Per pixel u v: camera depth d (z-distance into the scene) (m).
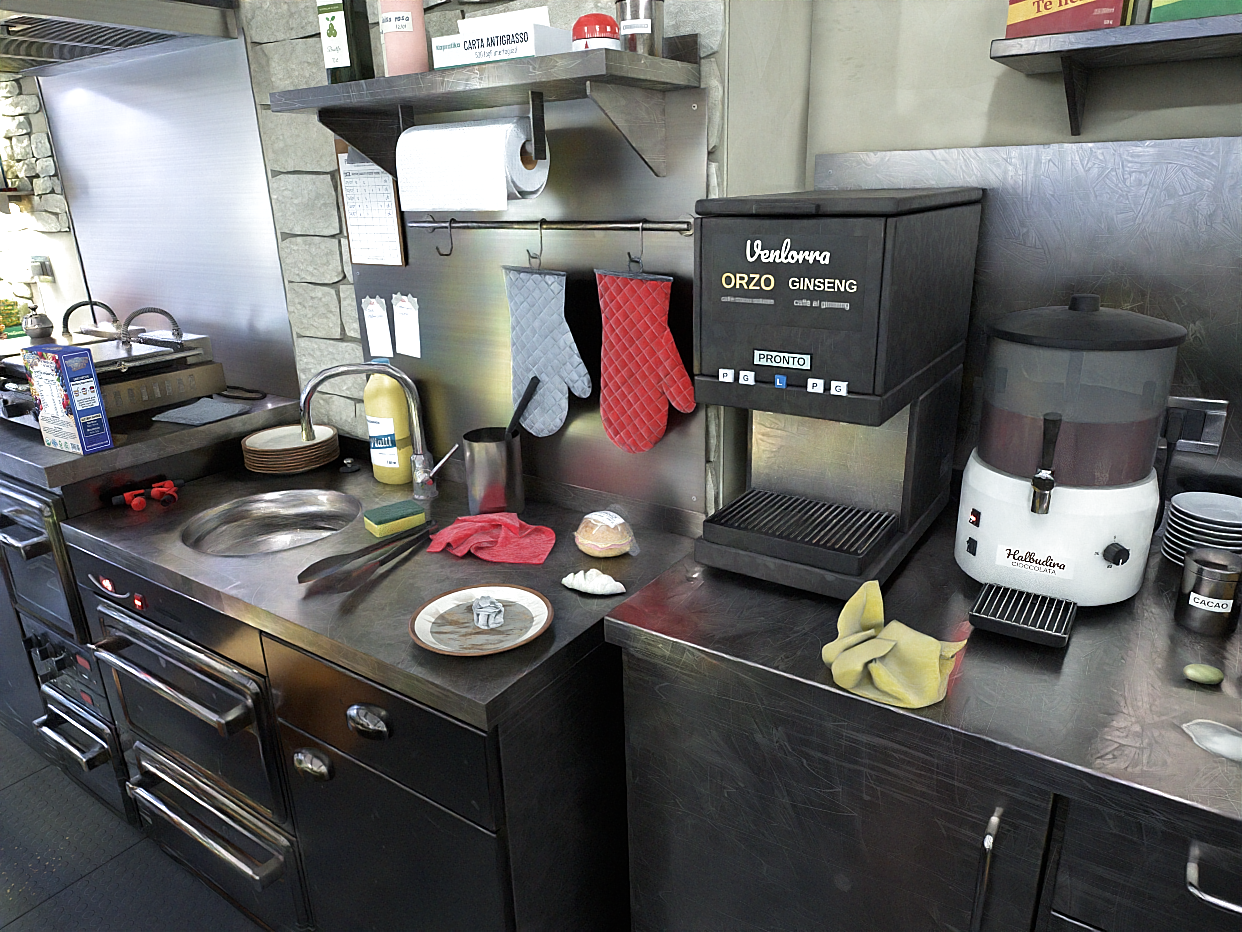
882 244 0.939
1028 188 1.266
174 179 2.025
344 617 1.204
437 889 1.180
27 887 1.871
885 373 0.983
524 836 1.112
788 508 1.222
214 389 1.985
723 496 1.398
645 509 1.472
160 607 1.440
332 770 1.254
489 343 1.569
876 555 1.128
